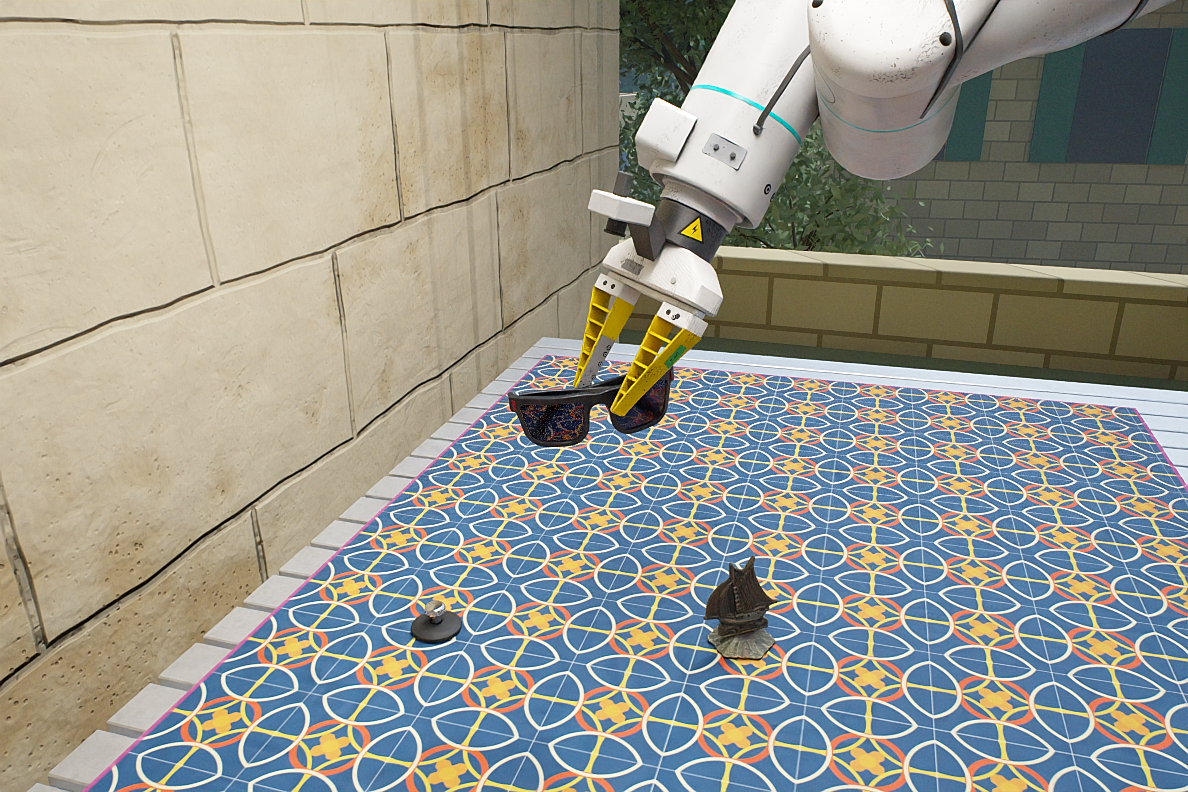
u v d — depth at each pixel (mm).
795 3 665
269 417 1152
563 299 2125
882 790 674
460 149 1557
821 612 883
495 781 686
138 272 926
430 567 965
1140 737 721
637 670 805
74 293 856
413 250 1446
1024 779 682
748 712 753
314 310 1216
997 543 999
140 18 892
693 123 677
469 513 1074
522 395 733
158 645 1011
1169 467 1169
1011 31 537
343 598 913
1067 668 801
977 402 1382
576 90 2052
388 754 713
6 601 824
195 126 977
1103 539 1005
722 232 713
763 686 783
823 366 1541
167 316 970
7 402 803
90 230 865
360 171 1281
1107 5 534
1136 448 1224
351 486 1351
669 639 846
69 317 854
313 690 784
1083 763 696
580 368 759
